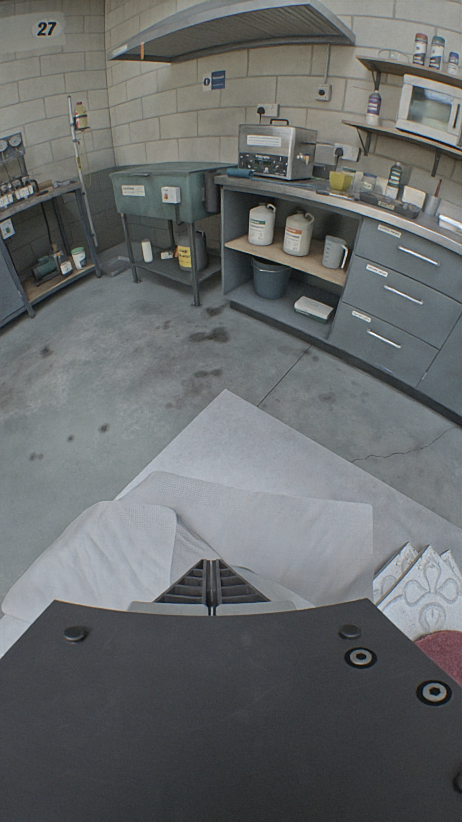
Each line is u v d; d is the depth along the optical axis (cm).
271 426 30.9
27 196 150.9
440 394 128.1
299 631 6.3
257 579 18.4
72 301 202.8
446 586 17.0
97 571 20.3
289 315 170.9
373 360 143.5
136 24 83.5
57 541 22.2
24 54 64.7
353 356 158.3
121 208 164.4
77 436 126.1
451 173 93.7
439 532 23.3
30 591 17.6
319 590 20.4
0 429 125.2
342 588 19.9
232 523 24.2
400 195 118.7
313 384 151.7
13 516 98.0
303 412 139.8
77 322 183.8
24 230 183.7
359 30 55.2
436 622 15.2
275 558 22.4
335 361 163.9
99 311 191.8
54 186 154.0
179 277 187.3
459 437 132.3
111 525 22.6
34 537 94.0
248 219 158.3
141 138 178.5
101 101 152.5
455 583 17.0
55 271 203.1
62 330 178.3
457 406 124.8
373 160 114.4
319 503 25.5
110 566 20.7
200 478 26.9
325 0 44.4
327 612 7.2
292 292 189.2
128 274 228.7
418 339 118.9
